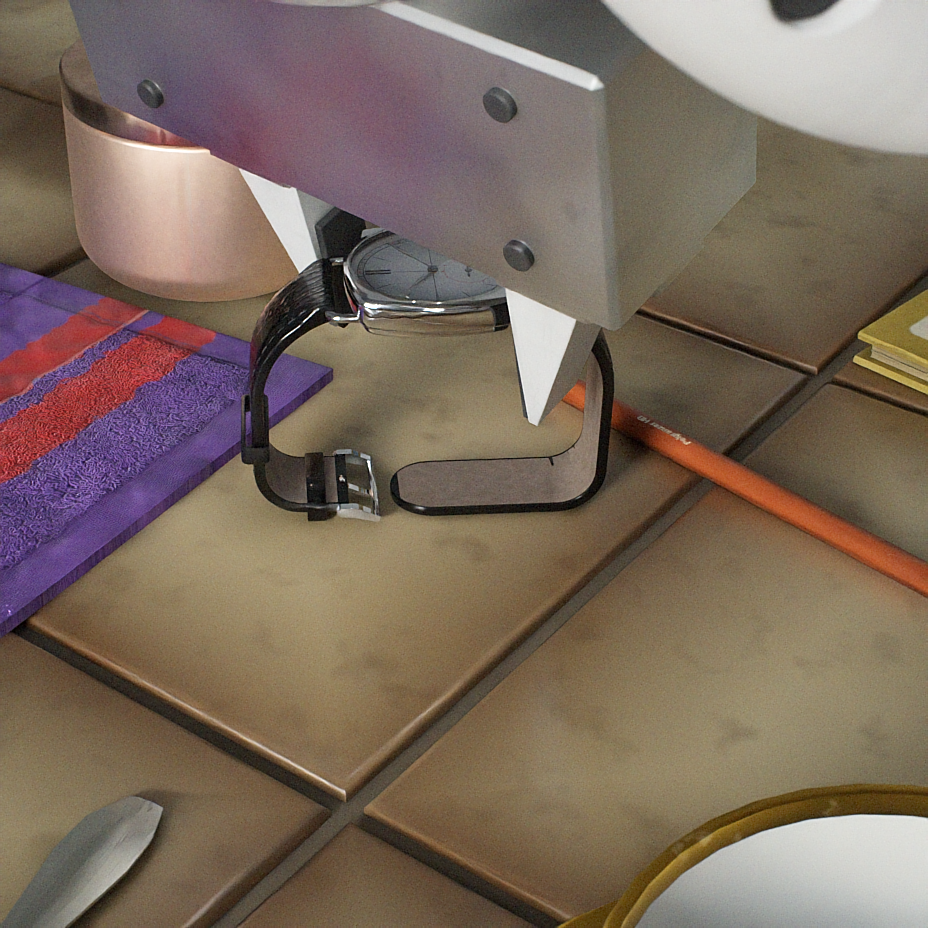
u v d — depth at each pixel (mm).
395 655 370
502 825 330
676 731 353
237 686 360
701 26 102
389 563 396
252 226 472
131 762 341
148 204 467
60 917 303
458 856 325
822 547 406
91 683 360
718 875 241
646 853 326
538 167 297
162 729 349
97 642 371
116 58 360
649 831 330
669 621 382
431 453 433
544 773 342
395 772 345
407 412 448
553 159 293
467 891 317
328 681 363
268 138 344
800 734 353
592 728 353
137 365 456
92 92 460
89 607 380
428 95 302
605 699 360
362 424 443
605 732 352
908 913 252
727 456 441
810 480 428
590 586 396
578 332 358
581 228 301
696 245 327
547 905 316
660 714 357
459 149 307
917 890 251
